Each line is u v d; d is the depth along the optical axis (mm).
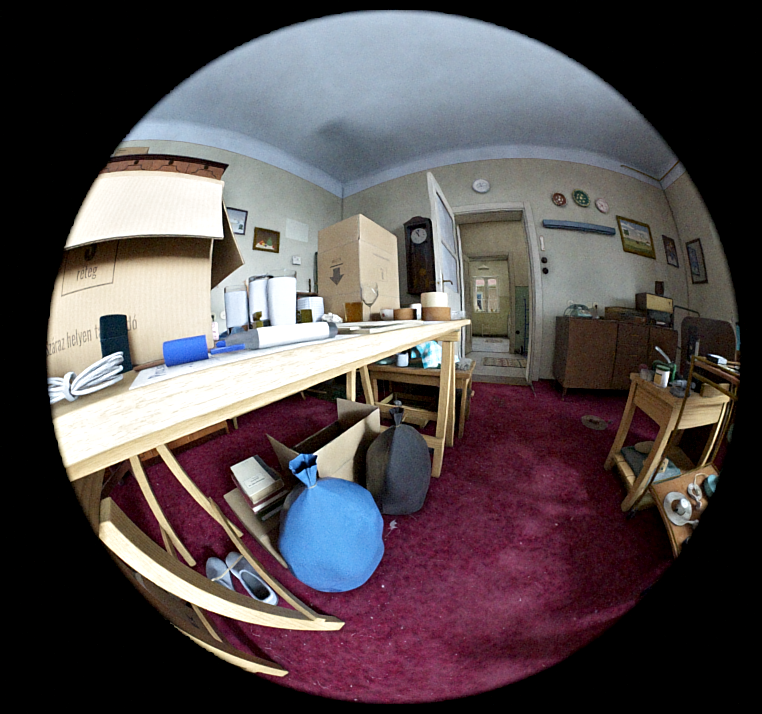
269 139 1184
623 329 1069
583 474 652
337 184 2511
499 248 3545
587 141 688
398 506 661
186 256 150
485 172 1693
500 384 2153
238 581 256
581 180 1116
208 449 969
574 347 1369
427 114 1156
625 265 1151
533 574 299
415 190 2157
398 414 680
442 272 1475
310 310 502
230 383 94
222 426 1150
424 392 1789
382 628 213
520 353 3657
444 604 286
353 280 822
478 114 1027
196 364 94
